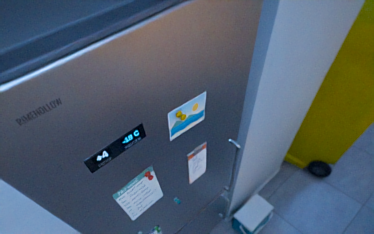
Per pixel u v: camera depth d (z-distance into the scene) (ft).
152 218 2.981
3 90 1.033
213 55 1.878
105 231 2.369
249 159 4.216
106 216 2.215
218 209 5.145
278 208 6.443
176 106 1.946
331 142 5.887
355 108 4.953
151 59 1.482
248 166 4.462
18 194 1.985
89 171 1.700
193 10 1.478
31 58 1.052
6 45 1.152
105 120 1.521
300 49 2.842
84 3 1.421
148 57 1.457
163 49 1.499
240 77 2.381
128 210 2.429
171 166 2.505
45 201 1.580
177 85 1.798
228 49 1.966
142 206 2.590
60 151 1.424
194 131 2.396
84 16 1.287
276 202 6.558
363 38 3.995
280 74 2.880
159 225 3.294
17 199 2.008
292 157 7.070
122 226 2.555
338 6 2.847
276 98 3.292
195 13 1.503
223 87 2.272
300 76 3.432
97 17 1.275
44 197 1.553
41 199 1.545
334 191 6.571
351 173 6.862
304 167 7.164
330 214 6.182
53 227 2.539
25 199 2.065
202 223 4.915
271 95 3.093
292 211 6.345
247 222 5.420
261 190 6.842
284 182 6.921
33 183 1.427
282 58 2.646
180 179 2.857
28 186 1.415
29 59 1.048
